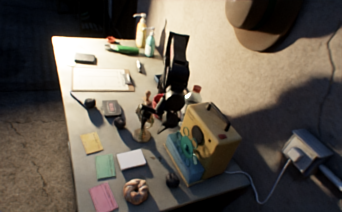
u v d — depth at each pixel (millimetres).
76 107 1142
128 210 820
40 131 1923
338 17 697
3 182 1575
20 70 2439
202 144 912
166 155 1031
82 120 1087
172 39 938
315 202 818
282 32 819
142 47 1731
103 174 900
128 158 962
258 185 1038
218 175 1008
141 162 960
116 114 1138
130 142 1045
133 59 1592
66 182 1646
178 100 758
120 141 1038
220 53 1168
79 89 1239
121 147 1014
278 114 901
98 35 3363
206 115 932
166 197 884
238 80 1073
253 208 1084
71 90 1221
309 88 786
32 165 1694
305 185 841
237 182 1002
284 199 926
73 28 3353
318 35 747
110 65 1478
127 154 976
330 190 769
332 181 733
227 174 1022
